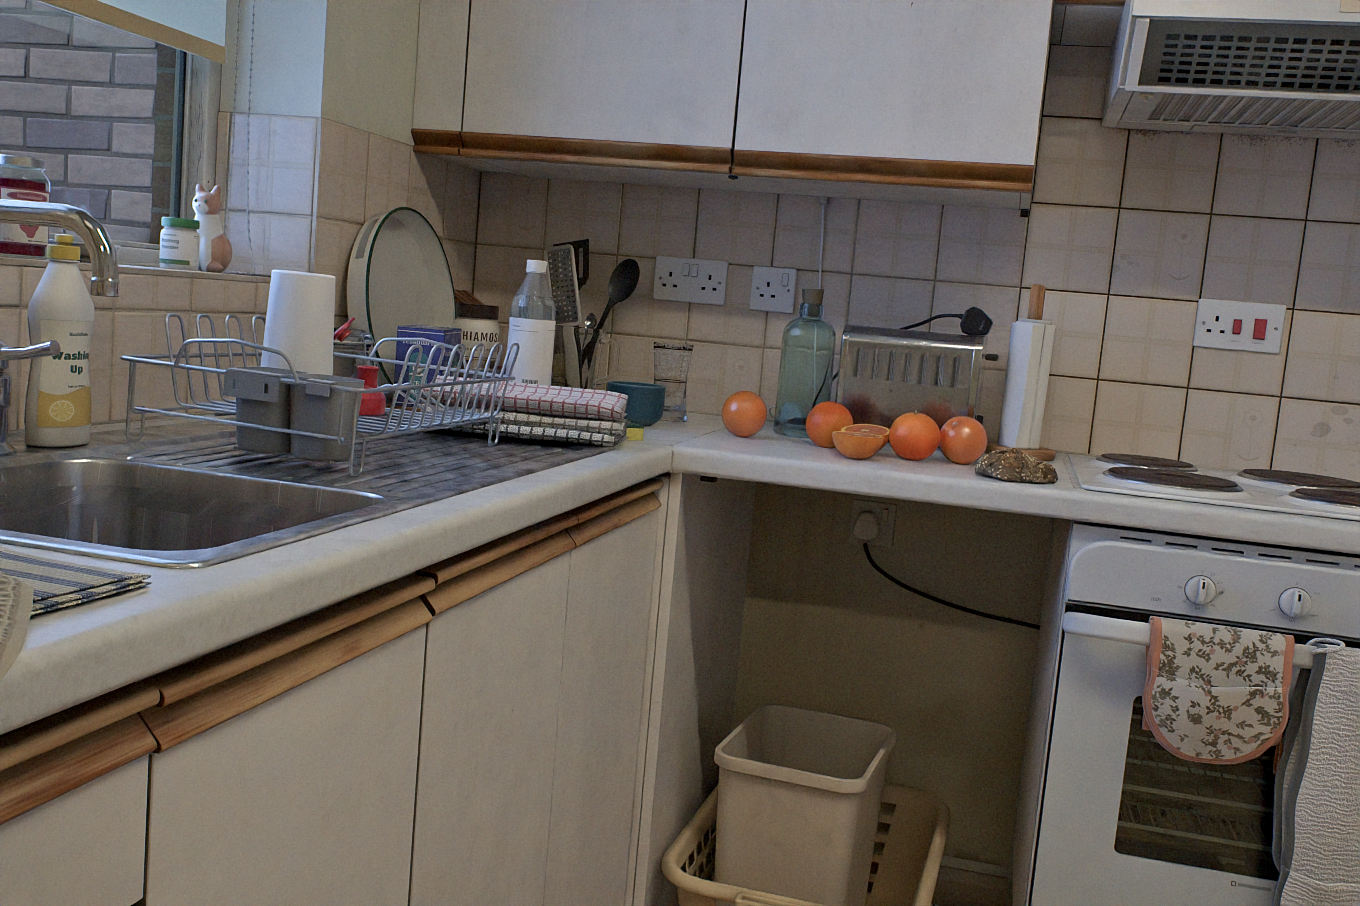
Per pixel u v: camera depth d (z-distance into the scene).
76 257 1.373
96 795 0.767
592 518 1.685
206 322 1.807
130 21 1.812
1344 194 2.257
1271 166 2.281
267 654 0.922
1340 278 2.271
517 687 1.454
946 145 2.119
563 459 1.641
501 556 1.347
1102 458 2.169
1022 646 2.472
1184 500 1.809
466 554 1.289
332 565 0.979
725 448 1.978
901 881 2.462
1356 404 2.284
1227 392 2.335
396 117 2.286
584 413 1.827
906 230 2.446
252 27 2.060
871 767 2.107
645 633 1.984
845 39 2.143
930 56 2.113
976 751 2.511
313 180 2.051
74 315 1.368
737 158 2.208
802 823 2.072
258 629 0.887
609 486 1.652
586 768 1.757
